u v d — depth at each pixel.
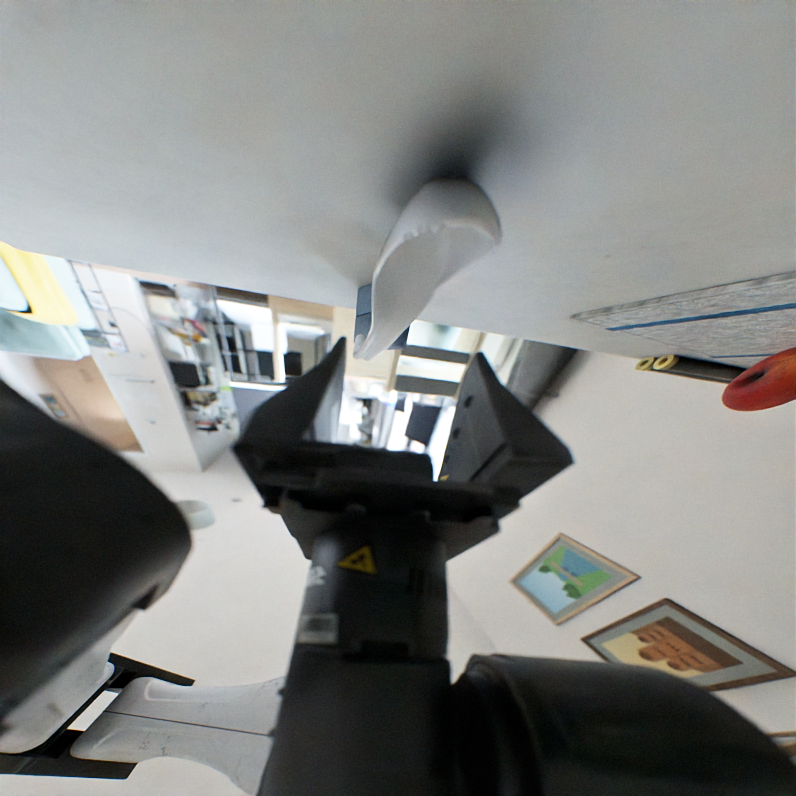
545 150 0.092
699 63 0.066
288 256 0.190
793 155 0.085
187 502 2.158
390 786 0.056
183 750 0.142
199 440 3.783
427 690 0.068
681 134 0.082
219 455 4.720
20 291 1.214
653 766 0.053
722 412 0.691
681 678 0.073
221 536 2.374
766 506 0.635
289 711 0.070
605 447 0.958
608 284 0.181
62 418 3.332
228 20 0.067
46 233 0.195
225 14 0.066
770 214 0.109
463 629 1.679
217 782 0.941
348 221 0.143
